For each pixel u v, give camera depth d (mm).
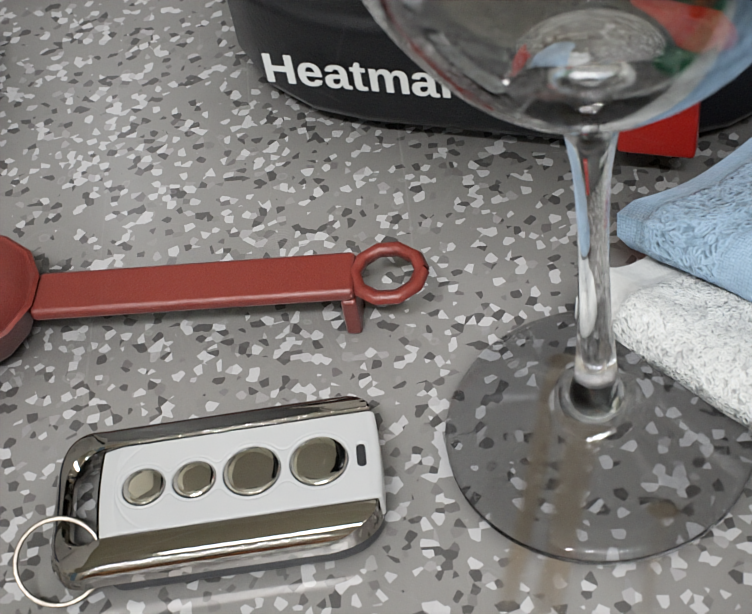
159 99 410
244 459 299
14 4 454
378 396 322
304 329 340
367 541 292
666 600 277
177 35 430
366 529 288
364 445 298
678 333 294
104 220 377
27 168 397
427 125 374
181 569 289
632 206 321
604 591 280
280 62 381
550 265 342
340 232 361
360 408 304
